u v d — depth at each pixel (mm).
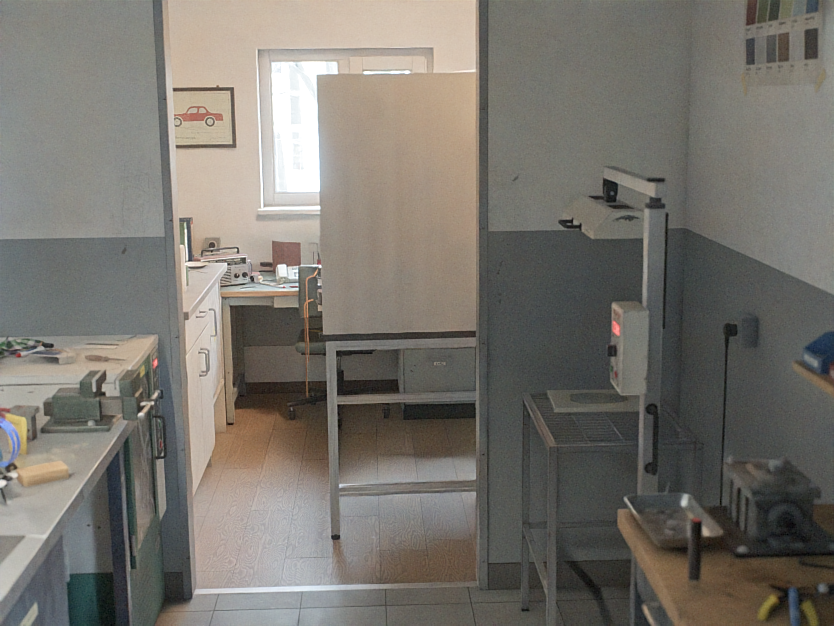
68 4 3817
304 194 6909
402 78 4406
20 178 3914
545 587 3515
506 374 4117
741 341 3312
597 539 4249
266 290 6205
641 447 3093
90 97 3875
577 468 4194
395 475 5520
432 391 6358
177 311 4014
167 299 4013
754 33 3266
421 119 4441
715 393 3733
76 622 3567
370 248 4515
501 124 3953
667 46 3929
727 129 3557
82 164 3915
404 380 6342
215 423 6227
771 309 3196
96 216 3949
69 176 3920
